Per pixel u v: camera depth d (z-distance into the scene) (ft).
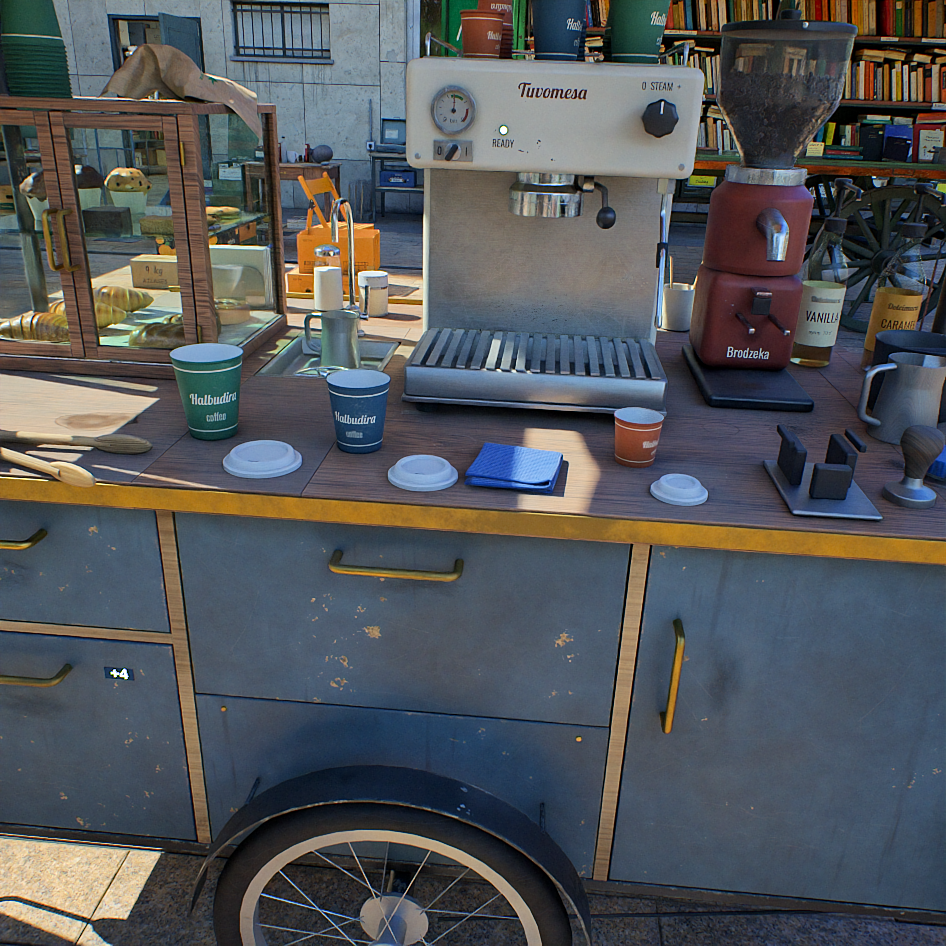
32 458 3.290
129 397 4.149
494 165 3.709
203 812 4.082
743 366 4.674
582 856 3.996
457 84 3.590
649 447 3.519
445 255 4.419
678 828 3.876
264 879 3.832
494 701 3.683
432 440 3.764
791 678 3.512
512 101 3.598
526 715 3.698
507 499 3.230
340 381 3.642
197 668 3.746
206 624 3.650
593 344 4.347
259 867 3.784
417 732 3.789
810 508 3.188
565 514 3.156
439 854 4.066
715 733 3.652
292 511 3.236
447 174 4.261
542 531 3.181
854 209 18.026
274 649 3.672
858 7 16.508
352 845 4.090
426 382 3.957
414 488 3.269
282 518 3.262
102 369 4.427
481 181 4.261
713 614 3.424
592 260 4.367
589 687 3.613
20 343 4.408
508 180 4.248
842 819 3.778
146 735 3.922
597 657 3.551
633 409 3.639
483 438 3.809
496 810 3.640
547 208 3.810
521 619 3.509
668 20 16.878
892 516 3.211
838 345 5.581
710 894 4.014
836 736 3.607
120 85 4.271
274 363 4.783
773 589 3.358
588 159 3.663
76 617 3.692
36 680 3.687
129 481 3.260
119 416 3.898
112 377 4.427
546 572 3.412
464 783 3.686
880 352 4.231
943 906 3.928
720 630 3.451
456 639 3.574
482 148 3.681
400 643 3.605
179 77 4.247
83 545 3.544
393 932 3.920
